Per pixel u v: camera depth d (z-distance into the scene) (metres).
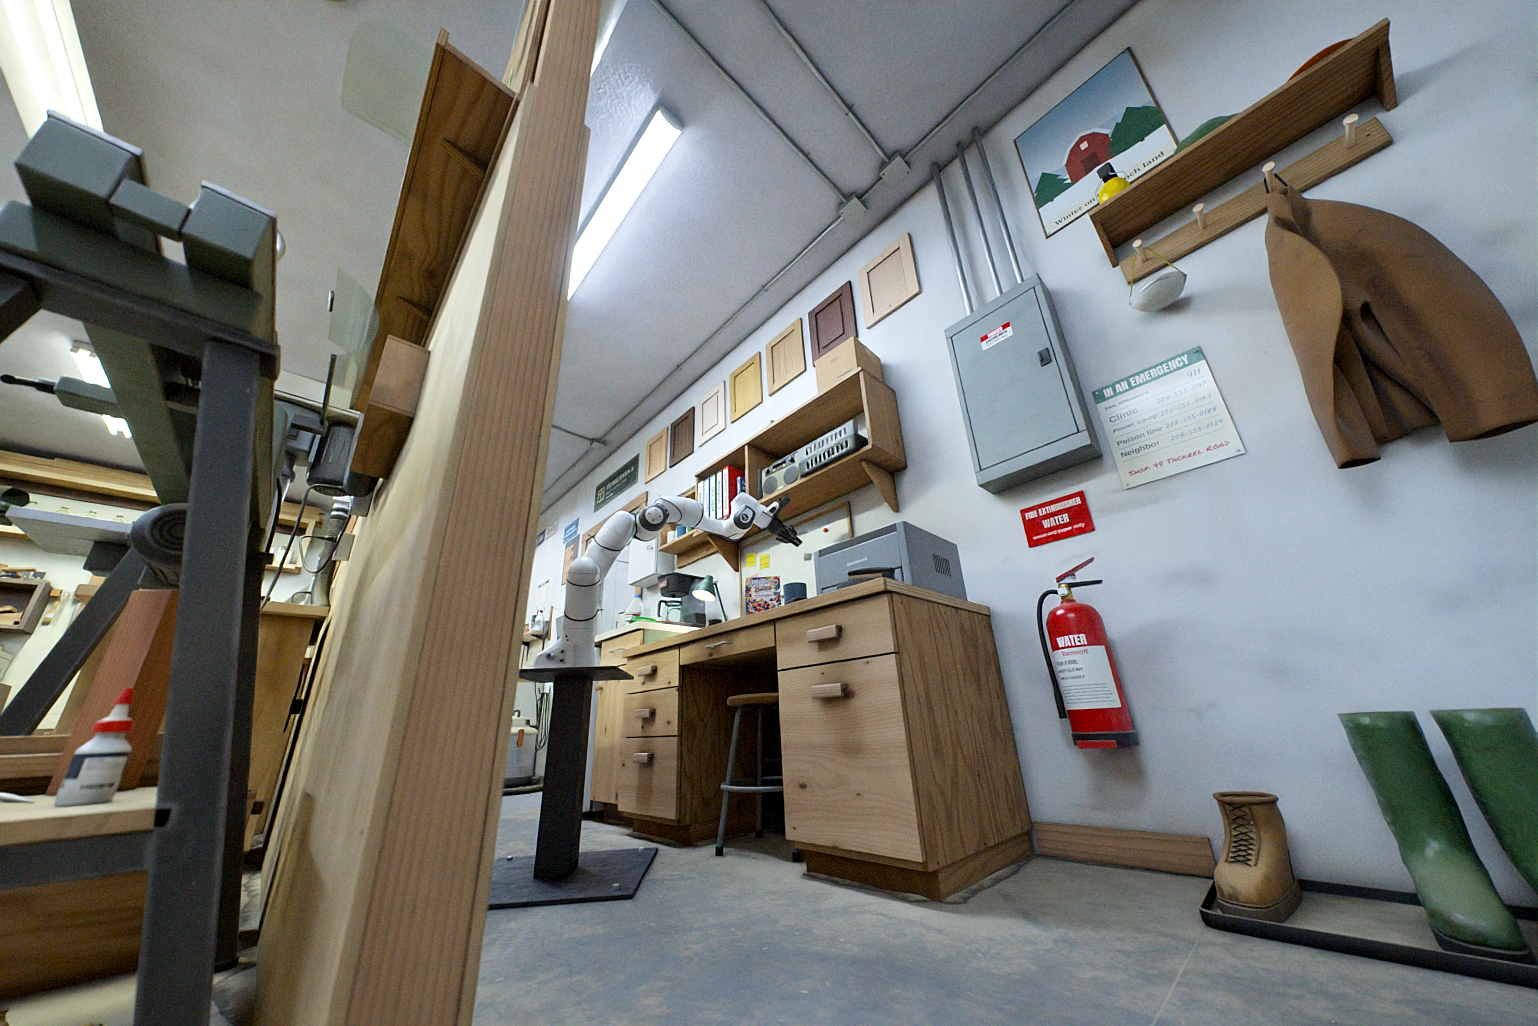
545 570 5.263
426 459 0.671
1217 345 1.426
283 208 2.390
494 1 1.751
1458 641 1.023
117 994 0.869
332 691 1.036
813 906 1.139
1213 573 1.326
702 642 1.886
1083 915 1.019
